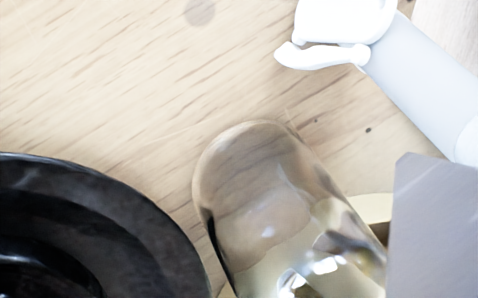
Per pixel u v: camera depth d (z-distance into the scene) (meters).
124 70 0.239
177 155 0.258
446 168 0.063
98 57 0.234
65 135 0.243
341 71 0.262
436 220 0.054
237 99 0.255
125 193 0.244
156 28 0.236
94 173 0.237
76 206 0.245
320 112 0.267
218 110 0.255
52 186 0.237
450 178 0.060
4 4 0.219
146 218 0.251
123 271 0.269
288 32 0.249
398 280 0.051
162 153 0.256
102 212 0.247
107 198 0.244
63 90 0.236
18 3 0.220
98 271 0.266
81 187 0.239
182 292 0.271
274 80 0.256
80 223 0.254
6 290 0.250
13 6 0.220
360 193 0.289
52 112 0.238
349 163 0.281
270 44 0.249
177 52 0.241
